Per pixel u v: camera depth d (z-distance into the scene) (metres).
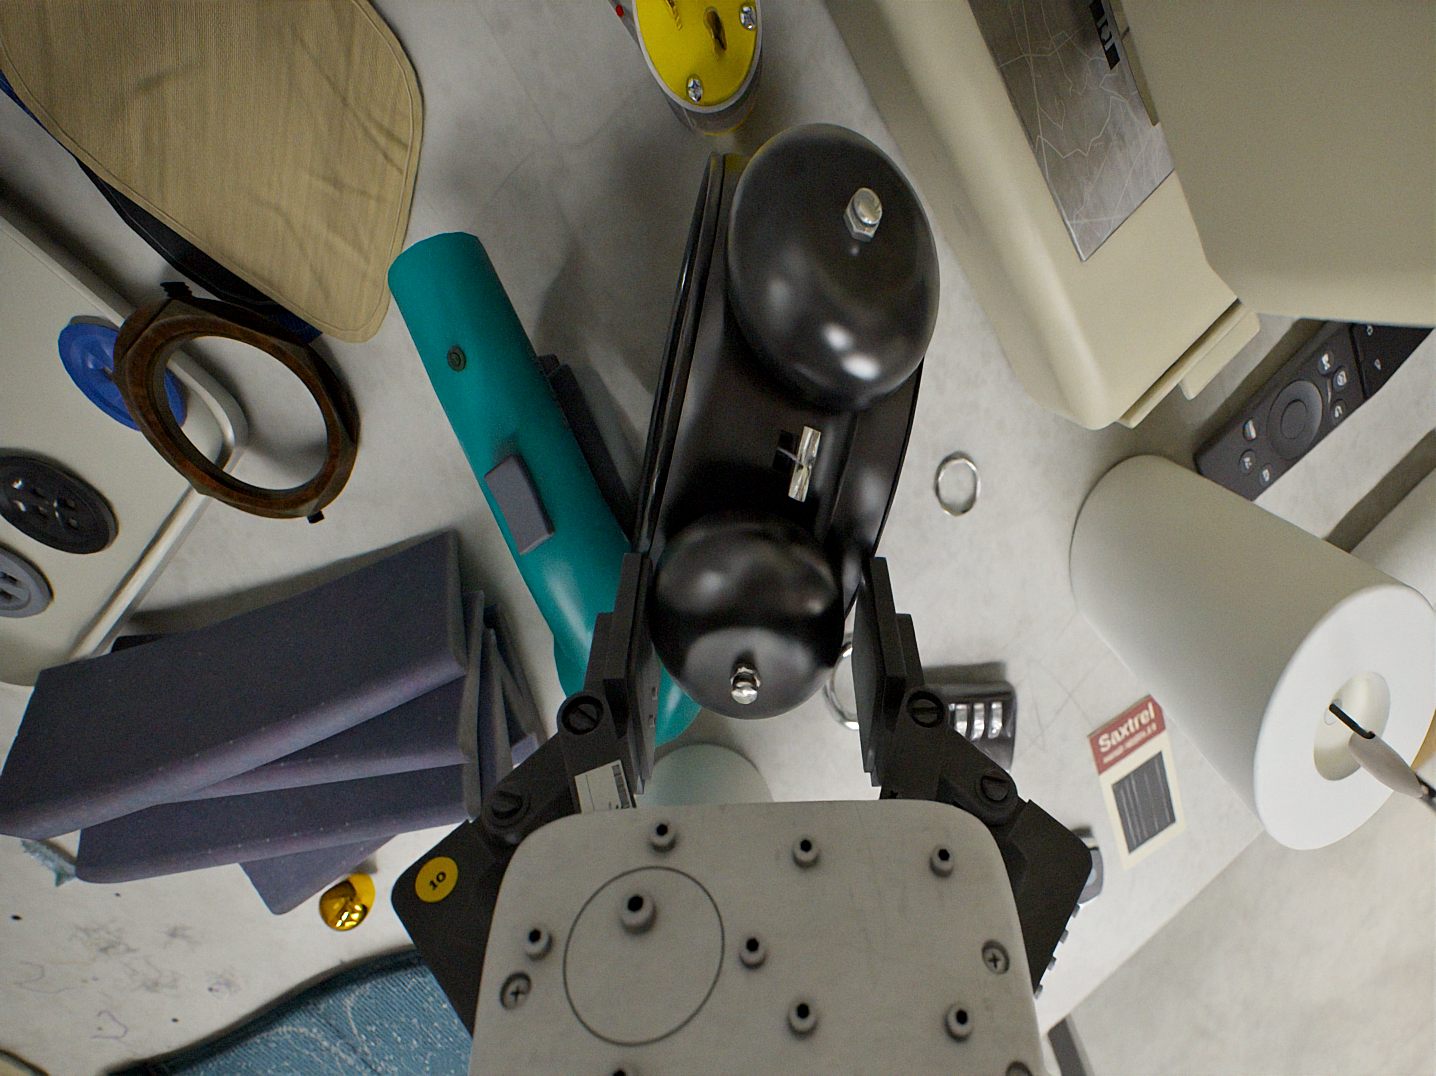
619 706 0.150
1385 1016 1.929
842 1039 0.103
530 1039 0.097
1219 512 0.238
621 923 0.109
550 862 0.114
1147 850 0.405
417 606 0.241
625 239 0.232
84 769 0.216
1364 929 1.719
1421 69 0.065
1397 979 1.860
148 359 0.193
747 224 0.130
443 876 0.124
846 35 0.202
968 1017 0.108
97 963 0.303
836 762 0.341
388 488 0.248
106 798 0.214
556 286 0.234
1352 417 0.317
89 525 0.230
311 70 0.196
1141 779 0.382
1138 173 0.187
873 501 0.174
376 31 0.195
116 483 0.229
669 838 0.117
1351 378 0.287
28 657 0.243
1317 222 0.085
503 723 0.265
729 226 0.134
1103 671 0.350
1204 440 0.308
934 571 0.310
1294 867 1.550
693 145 0.225
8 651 0.240
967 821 0.135
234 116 0.197
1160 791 0.388
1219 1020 1.732
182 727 0.222
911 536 0.302
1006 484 0.300
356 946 0.327
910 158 0.219
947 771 0.157
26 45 0.190
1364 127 0.072
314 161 0.203
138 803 0.218
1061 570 0.322
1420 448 0.332
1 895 0.283
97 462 0.226
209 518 0.240
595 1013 0.100
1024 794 0.371
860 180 0.135
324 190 0.206
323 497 0.231
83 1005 0.311
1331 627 0.181
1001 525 0.307
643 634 0.160
